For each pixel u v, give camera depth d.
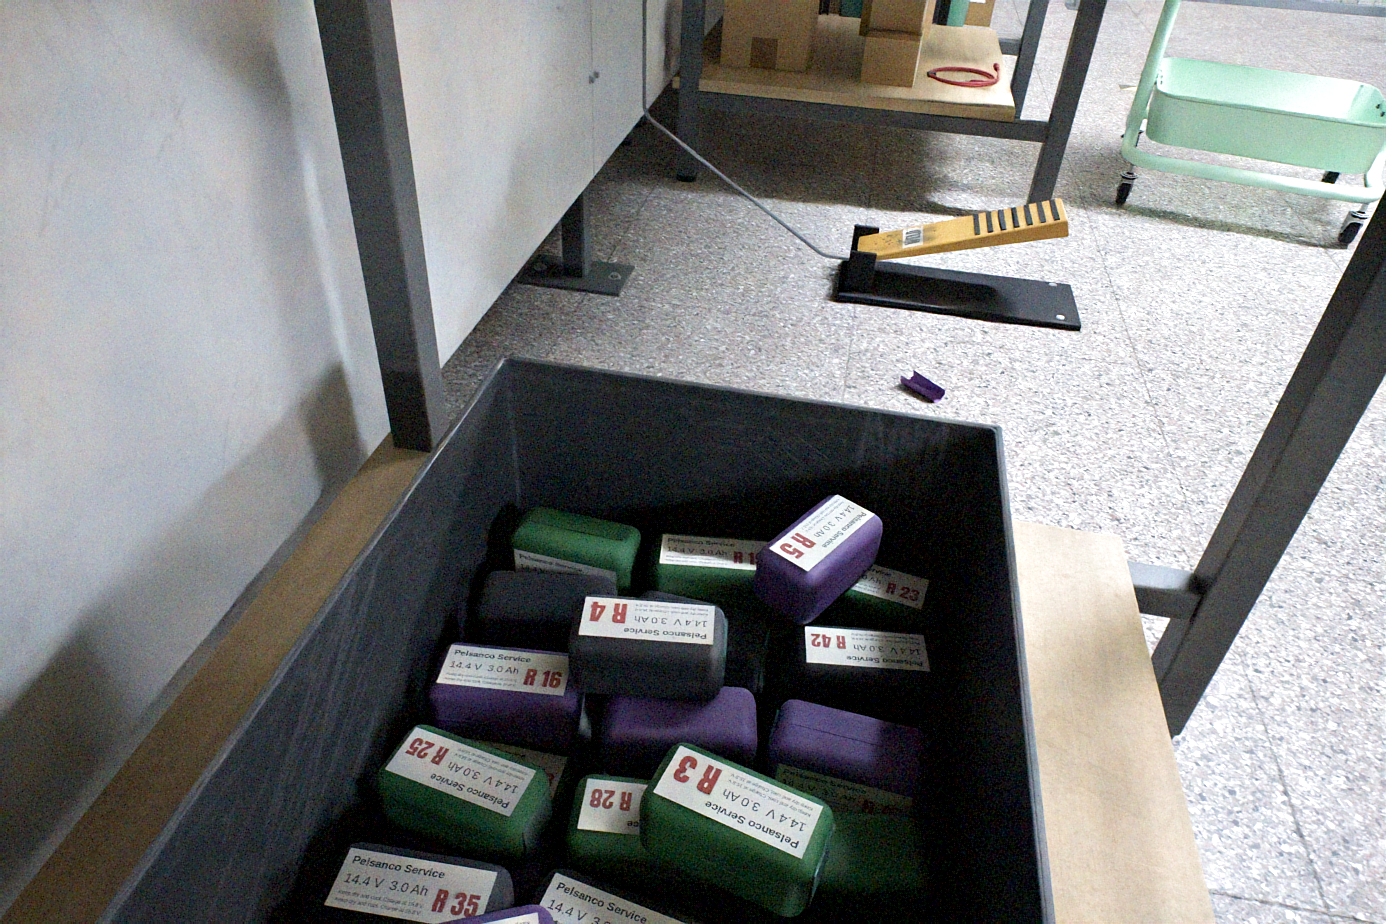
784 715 0.482
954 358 1.322
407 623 0.498
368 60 0.599
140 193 0.513
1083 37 1.535
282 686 0.384
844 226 1.674
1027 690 0.392
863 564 0.548
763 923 0.437
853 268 1.427
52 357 0.472
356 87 0.611
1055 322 1.396
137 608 0.562
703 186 1.799
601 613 0.477
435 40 0.824
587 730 0.524
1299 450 0.628
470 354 1.278
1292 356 1.365
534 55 1.064
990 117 1.637
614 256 1.539
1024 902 0.337
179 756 0.546
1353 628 0.934
